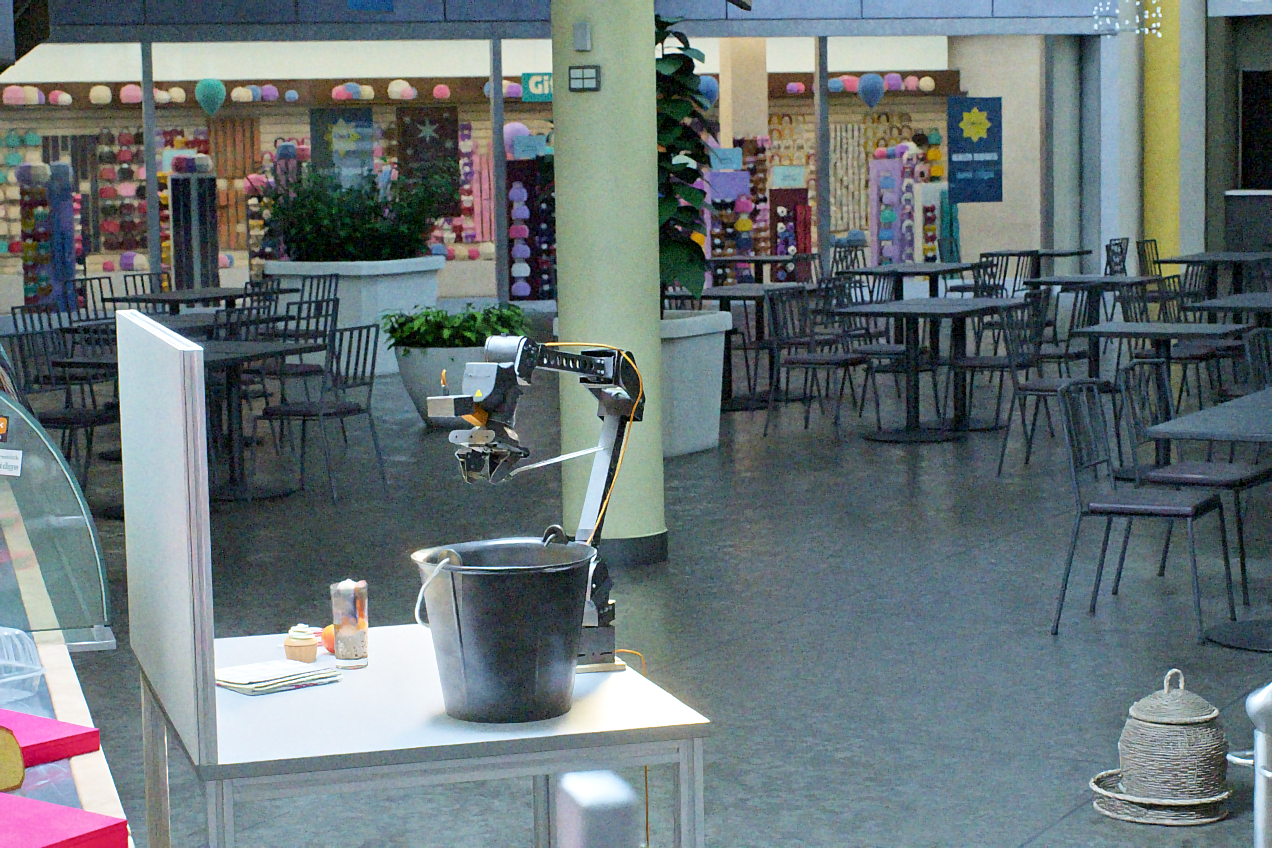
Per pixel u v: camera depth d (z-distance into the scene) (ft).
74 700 12.832
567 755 13.771
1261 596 31.532
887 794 22.426
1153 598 31.549
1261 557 34.396
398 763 13.481
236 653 16.089
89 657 29.245
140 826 21.879
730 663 28.167
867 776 23.071
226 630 30.713
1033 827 21.263
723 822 21.619
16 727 11.805
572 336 34.600
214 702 13.178
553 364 14.828
